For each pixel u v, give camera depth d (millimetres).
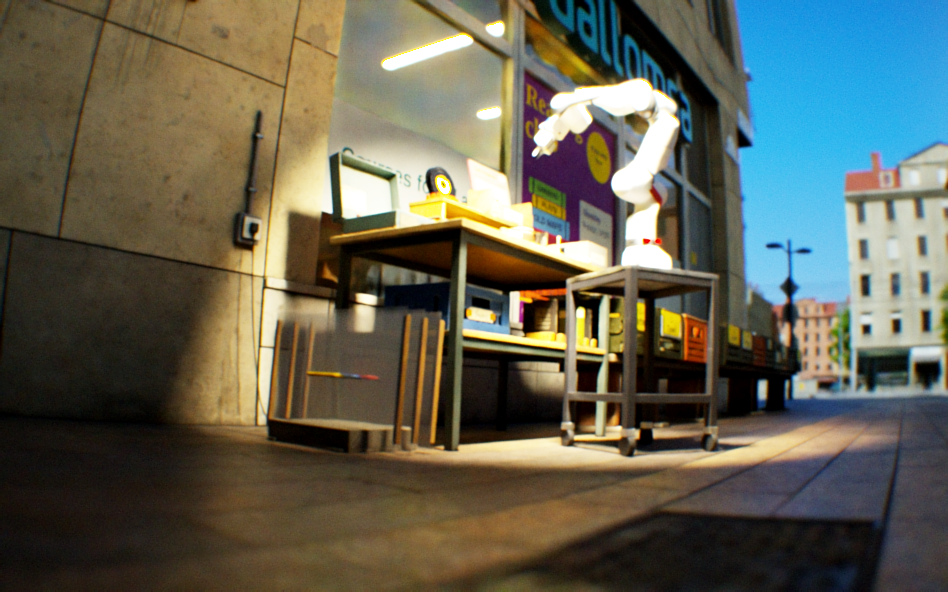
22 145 1926
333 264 4700
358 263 4573
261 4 2792
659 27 6974
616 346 3285
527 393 4374
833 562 708
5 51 1835
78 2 2063
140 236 2334
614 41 5929
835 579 635
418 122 9677
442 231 2358
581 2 5527
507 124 4786
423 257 2854
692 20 8107
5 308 1878
